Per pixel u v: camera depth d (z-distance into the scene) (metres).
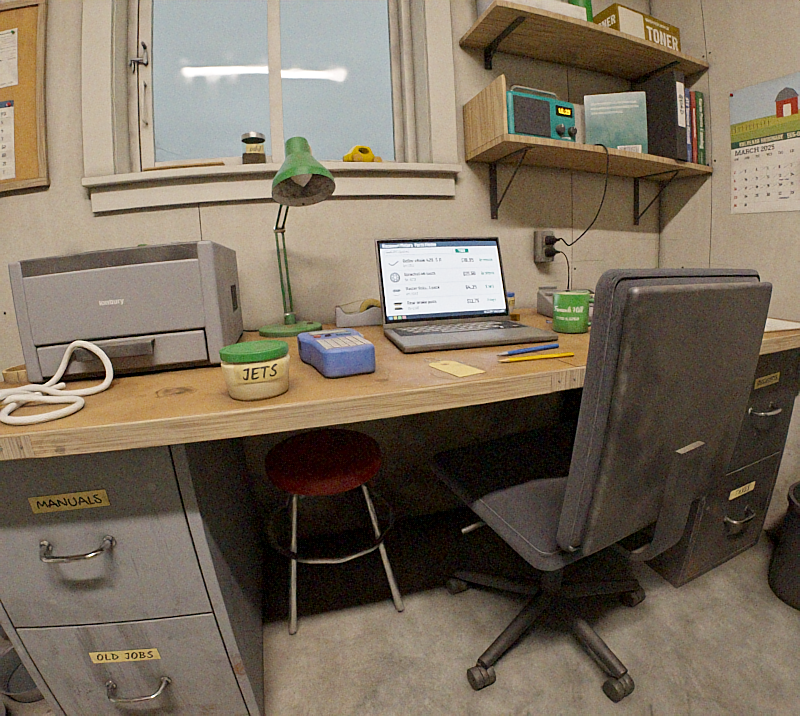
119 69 0.950
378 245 0.993
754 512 0.991
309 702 0.776
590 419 0.516
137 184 0.992
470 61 1.175
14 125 0.860
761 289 0.563
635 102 1.182
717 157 1.204
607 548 1.218
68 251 0.987
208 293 0.697
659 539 0.608
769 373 0.921
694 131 1.212
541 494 0.762
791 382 0.968
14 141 0.870
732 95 1.091
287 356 0.563
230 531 0.803
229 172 1.031
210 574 0.615
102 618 0.577
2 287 0.949
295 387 0.591
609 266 1.472
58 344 0.710
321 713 0.751
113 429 0.462
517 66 1.218
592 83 1.301
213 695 0.667
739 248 1.189
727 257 1.238
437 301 1.005
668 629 0.876
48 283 0.614
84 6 0.836
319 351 0.638
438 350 0.793
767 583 0.944
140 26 0.993
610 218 1.431
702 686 0.705
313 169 0.776
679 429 0.562
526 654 0.875
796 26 0.831
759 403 0.932
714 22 1.074
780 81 0.929
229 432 0.504
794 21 0.831
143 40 1.007
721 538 1.017
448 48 1.133
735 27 1.011
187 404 0.530
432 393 0.569
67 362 0.640
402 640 0.946
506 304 1.038
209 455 0.720
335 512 1.371
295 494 0.948
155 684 0.629
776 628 0.795
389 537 1.370
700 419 0.582
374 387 0.576
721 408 0.604
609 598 1.014
